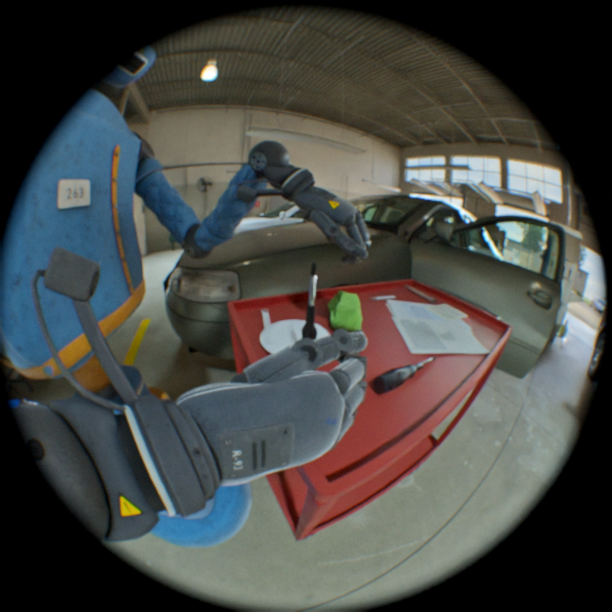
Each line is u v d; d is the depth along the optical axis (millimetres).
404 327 423
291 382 113
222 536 402
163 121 4535
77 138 93
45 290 117
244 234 1502
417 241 1244
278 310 478
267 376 112
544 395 891
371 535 471
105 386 291
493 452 678
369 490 517
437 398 237
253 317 442
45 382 785
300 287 976
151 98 3225
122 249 282
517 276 773
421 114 4663
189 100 4203
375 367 306
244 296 926
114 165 204
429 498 574
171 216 414
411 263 1232
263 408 97
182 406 85
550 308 607
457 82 2049
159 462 52
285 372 117
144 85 2359
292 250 1034
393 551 376
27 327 89
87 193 159
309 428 107
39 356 104
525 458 521
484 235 1924
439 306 546
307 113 6433
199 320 951
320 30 1534
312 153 7518
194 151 5724
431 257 1151
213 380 1306
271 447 94
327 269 1003
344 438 195
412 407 229
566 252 1221
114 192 230
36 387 682
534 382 1076
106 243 229
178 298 997
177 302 1003
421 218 1355
